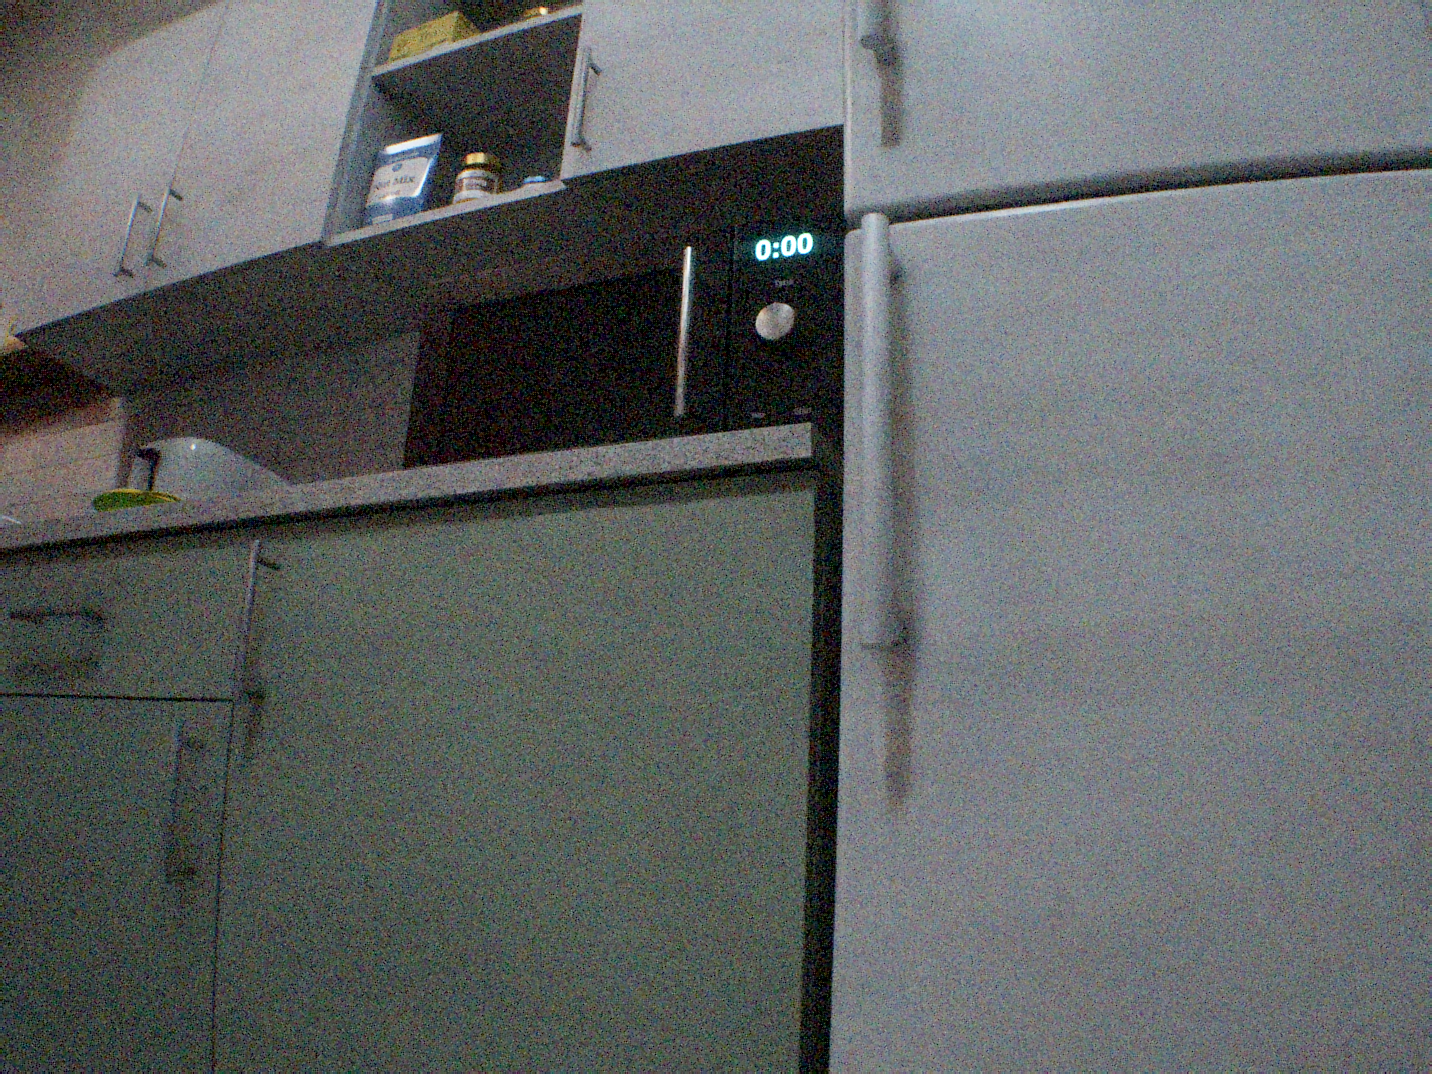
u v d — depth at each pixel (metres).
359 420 1.992
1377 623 0.786
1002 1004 0.809
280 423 2.064
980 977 0.821
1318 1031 0.720
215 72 1.973
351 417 2.001
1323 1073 0.709
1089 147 0.974
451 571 1.104
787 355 1.184
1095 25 1.006
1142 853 0.805
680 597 1.011
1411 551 0.789
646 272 1.275
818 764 0.949
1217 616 0.833
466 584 1.094
